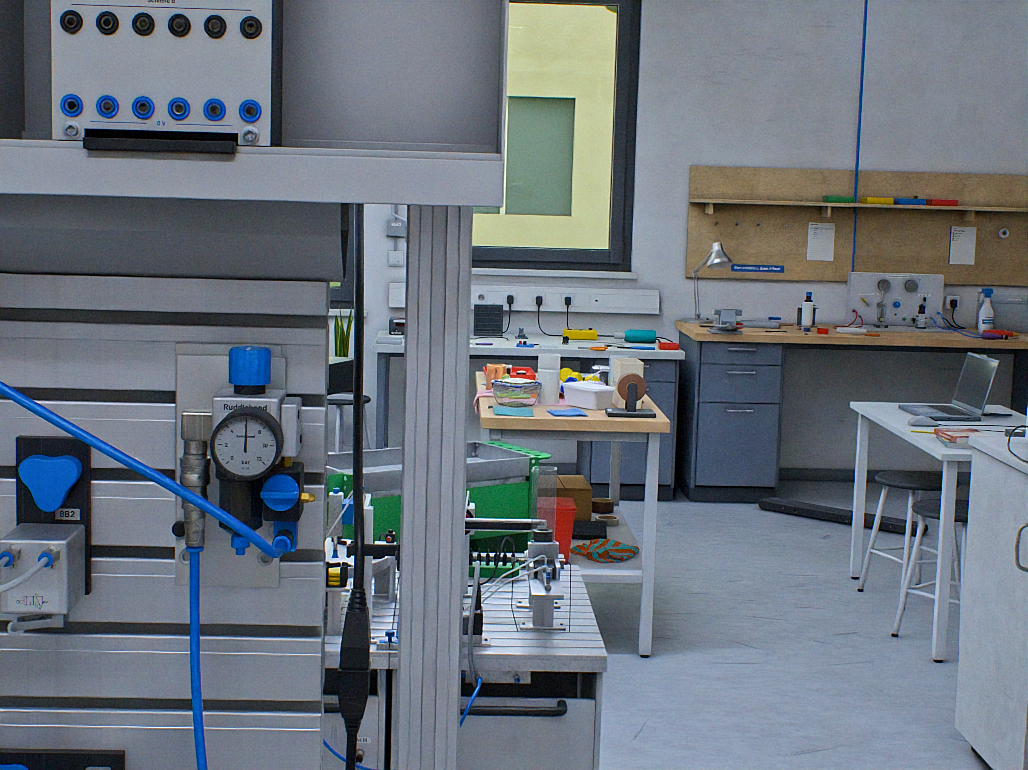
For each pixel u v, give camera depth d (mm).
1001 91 9024
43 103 955
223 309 1014
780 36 8940
